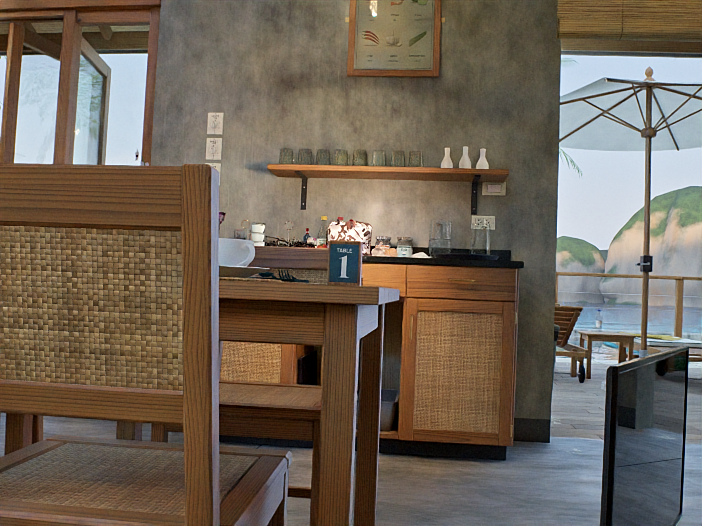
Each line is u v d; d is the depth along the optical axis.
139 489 0.958
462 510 2.344
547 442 3.494
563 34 3.461
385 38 3.658
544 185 3.547
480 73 3.605
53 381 0.791
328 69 3.693
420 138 3.625
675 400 2.031
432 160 3.614
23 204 0.761
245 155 3.722
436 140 3.616
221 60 3.759
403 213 3.619
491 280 3.045
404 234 3.614
